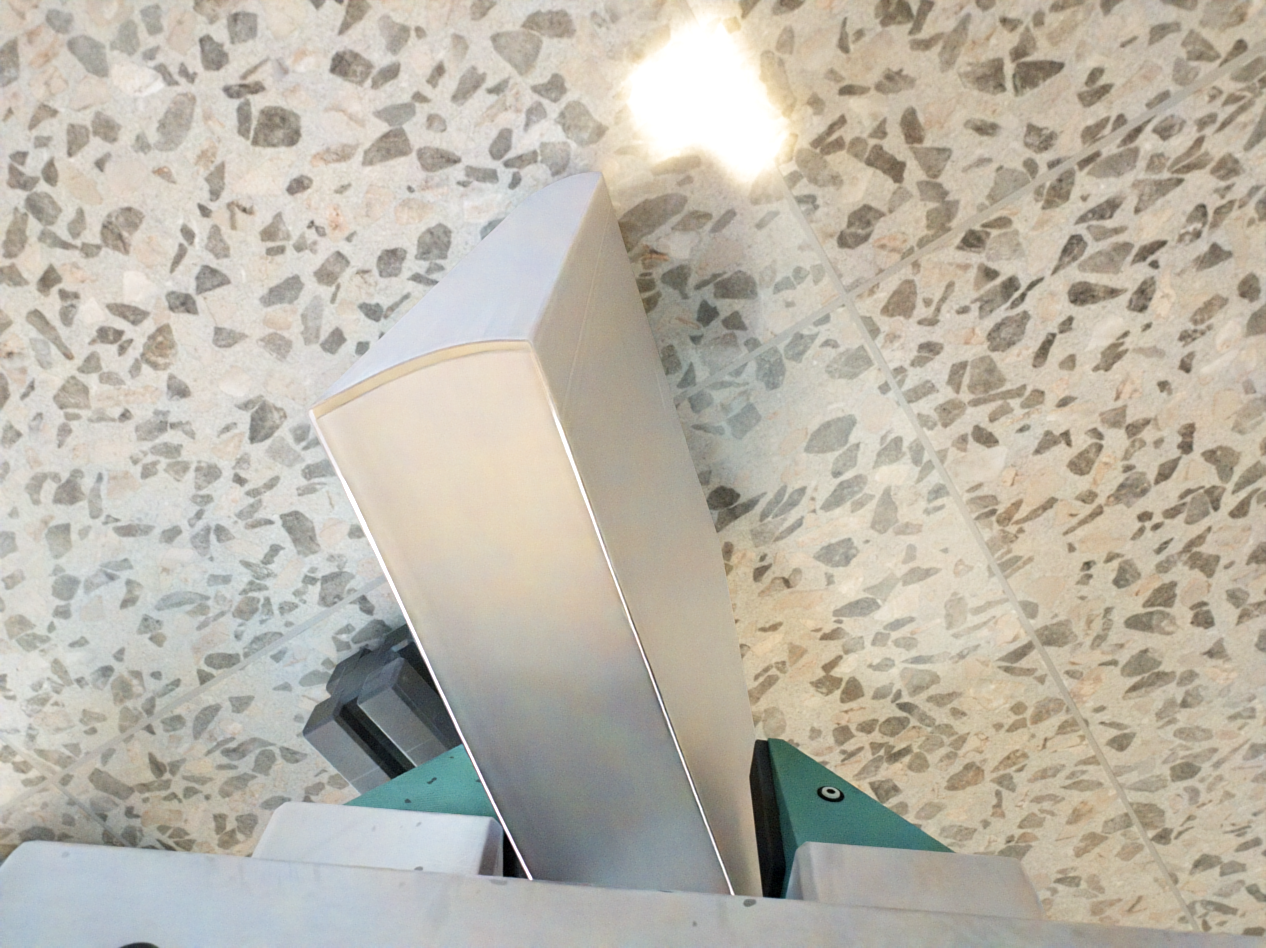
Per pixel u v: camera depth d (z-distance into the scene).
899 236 0.262
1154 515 0.298
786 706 0.332
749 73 0.245
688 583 0.165
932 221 0.260
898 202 0.258
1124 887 0.366
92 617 0.320
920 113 0.248
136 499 0.301
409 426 0.087
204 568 0.311
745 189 0.257
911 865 0.106
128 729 0.341
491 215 0.261
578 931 0.084
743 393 0.282
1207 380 0.278
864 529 0.301
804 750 0.340
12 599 0.317
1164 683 0.325
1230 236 0.261
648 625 0.105
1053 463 0.291
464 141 0.253
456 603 0.095
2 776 0.351
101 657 0.327
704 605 0.185
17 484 0.299
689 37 0.241
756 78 0.245
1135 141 0.250
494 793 0.106
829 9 0.238
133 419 0.289
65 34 0.243
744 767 0.168
